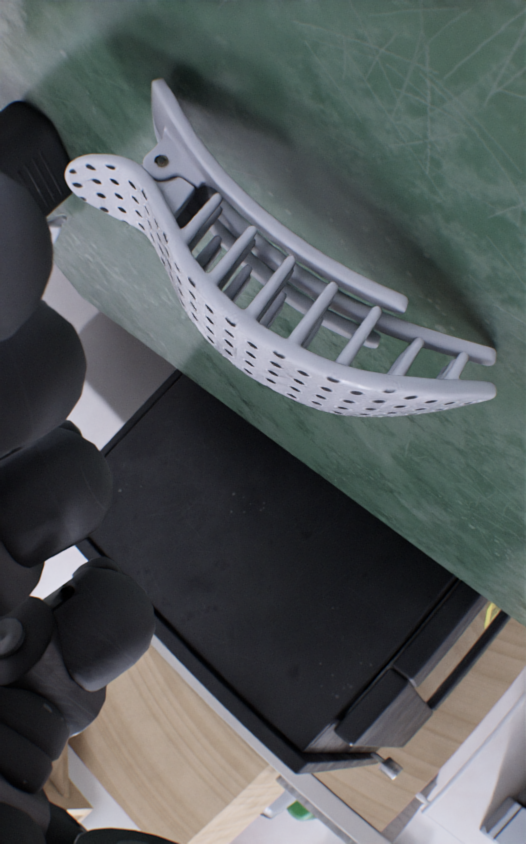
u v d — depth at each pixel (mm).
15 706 70
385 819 884
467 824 2300
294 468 592
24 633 77
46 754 72
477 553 311
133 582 86
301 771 453
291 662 507
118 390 835
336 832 926
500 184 108
